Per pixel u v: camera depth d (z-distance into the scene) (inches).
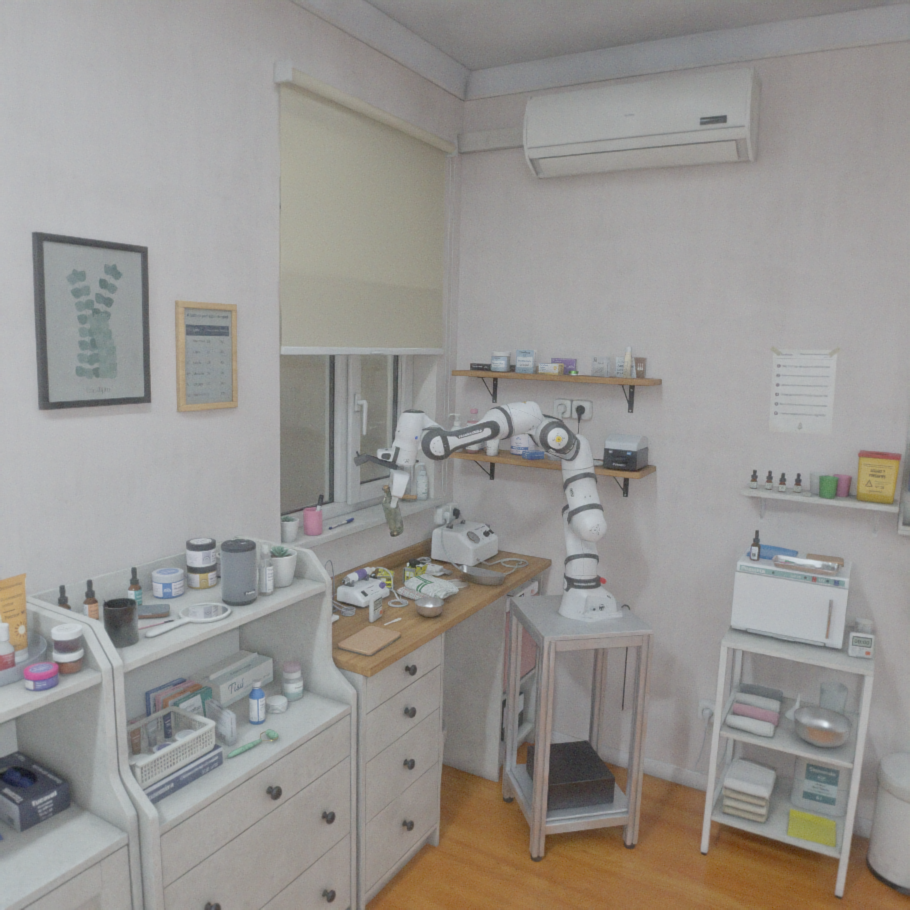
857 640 92.24
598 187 115.43
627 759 123.19
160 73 74.17
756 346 106.54
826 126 98.79
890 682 102.33
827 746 93.46
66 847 57.30
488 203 125.07
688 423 112.61
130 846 59.57
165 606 71.85
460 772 121.12
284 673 82.99
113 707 59.65
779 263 103.76
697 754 117.42
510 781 110.15
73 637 57.60
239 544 74.22
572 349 120.55
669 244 111.04
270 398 92.57
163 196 76.12
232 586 73.82
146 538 78.46
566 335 120.80
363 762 84.91
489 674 116.98
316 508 104.07
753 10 94.90
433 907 91.13
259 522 92.95
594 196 115.91
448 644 120.24
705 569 113.71
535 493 126.68
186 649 83.40
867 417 100.36
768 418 106.80
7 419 64.45
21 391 65.30
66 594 69.79
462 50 112.31
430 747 98.32
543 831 99.33
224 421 86.41
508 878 96.65
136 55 71.59
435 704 98.38
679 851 102.55
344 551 108.63
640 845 103.75
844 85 97.12
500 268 125.30
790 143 101.26
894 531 100.17
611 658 123.03
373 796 87.40
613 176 114.07
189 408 80.98
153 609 70.94
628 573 119.97
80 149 67.72
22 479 66.14
